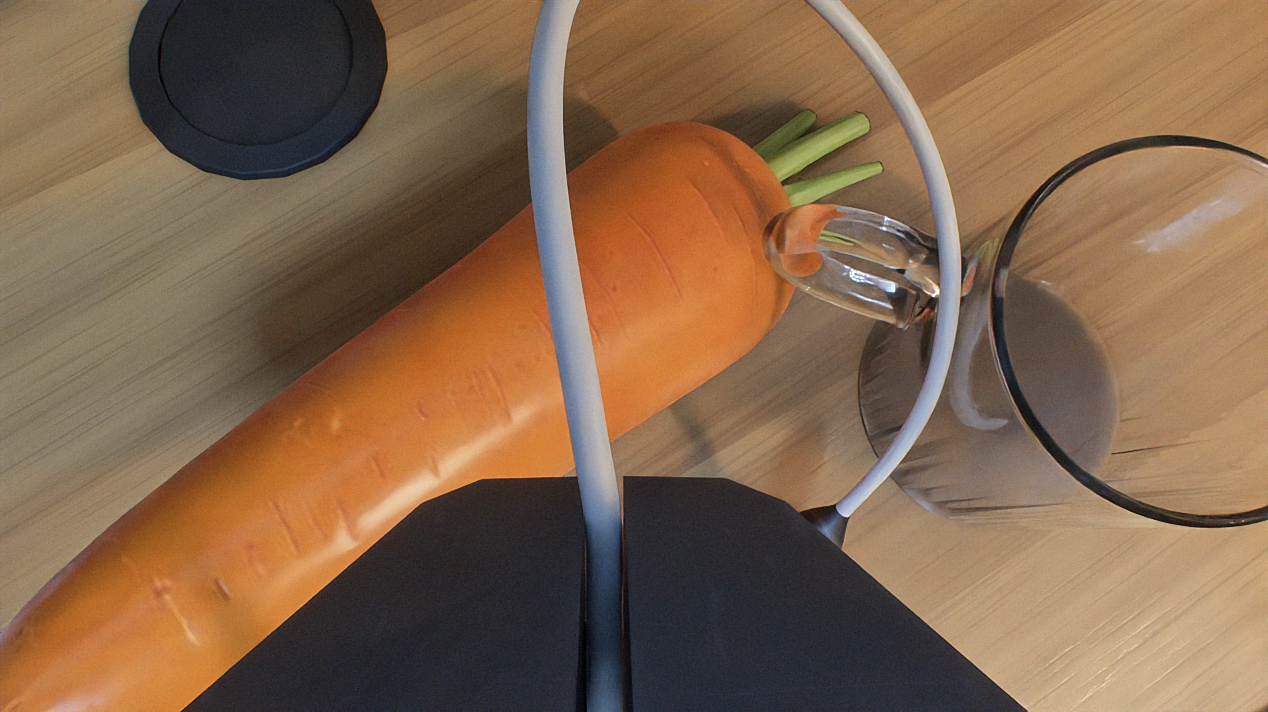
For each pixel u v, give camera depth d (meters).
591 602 0.088
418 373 0.156
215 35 0.241
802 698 0.063
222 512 0.141
